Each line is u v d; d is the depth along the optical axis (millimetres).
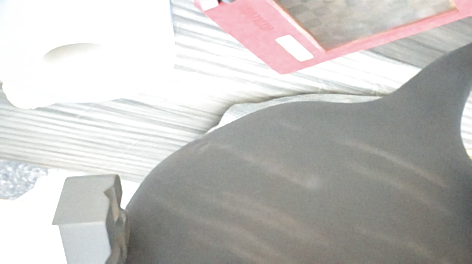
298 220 163
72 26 439
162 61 480
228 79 574
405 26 485
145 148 661
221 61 551
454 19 479
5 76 478
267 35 476
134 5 445
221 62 553
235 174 172
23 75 479
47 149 646
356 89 605
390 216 165
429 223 167
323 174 169
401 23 481
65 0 435
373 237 162
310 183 168
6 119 596
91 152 658
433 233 166
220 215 166
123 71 486
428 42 554
